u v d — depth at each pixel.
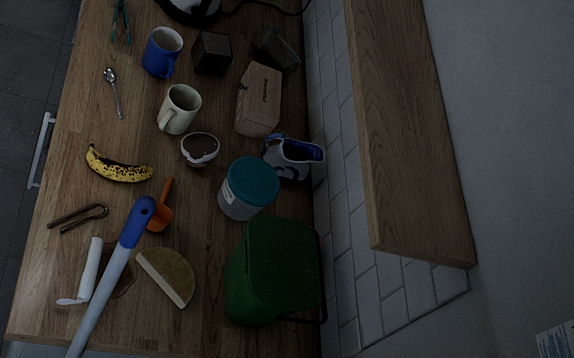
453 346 0.936
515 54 0.960
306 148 1.457
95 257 1.113
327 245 1.373
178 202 1.323
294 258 1.173
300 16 1.865
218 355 1.186
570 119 0.830
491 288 0.891
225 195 1.329
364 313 1.171
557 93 0.862
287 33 1.794
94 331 1.102
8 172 2.153
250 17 1.754
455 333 0.939
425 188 0.959
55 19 2.600
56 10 2.627
